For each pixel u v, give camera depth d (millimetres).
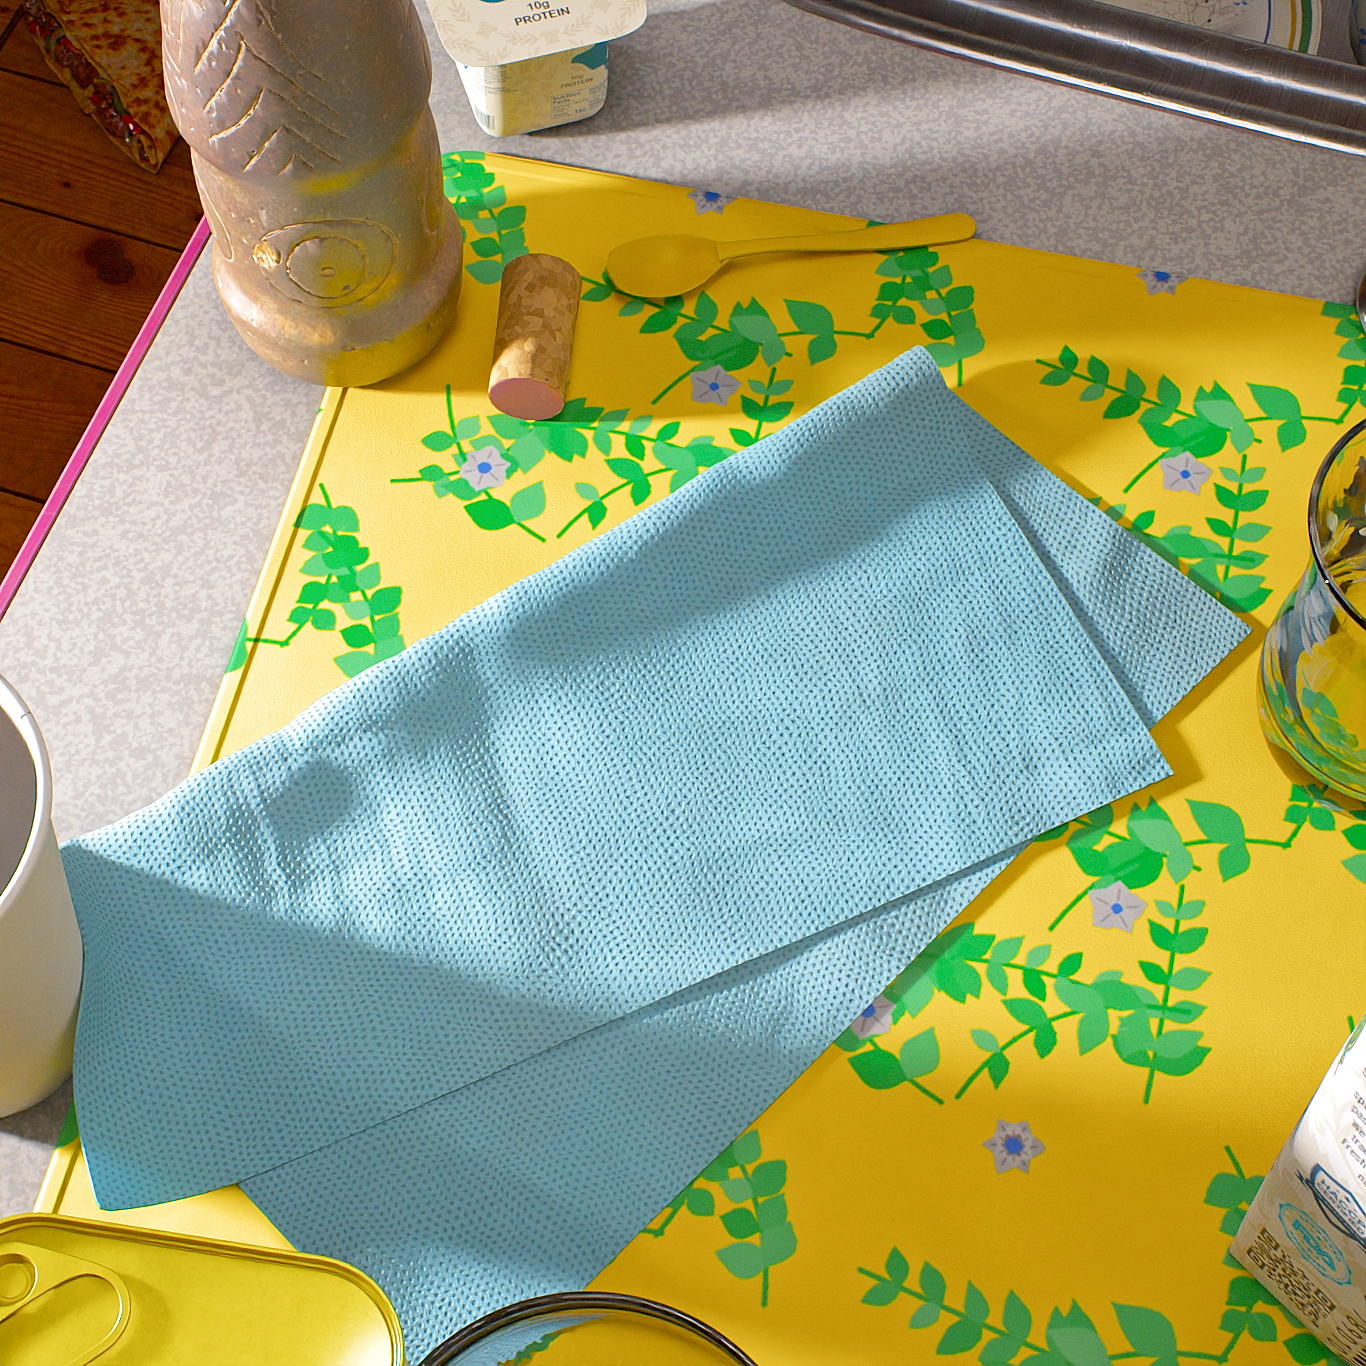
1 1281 521
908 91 781
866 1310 598
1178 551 698
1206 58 784
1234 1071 626
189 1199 612
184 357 734
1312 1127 516
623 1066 626
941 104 778
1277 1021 632
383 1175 613
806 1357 593
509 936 642
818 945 641
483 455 714
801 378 726
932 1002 635
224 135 627
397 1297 599
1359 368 727
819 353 731
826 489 697
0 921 512
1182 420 719
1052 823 656
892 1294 600
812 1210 610
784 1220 609
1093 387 725
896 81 783
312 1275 522
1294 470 711
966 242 750
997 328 735
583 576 678
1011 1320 597
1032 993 636
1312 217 757
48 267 1764
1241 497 706
